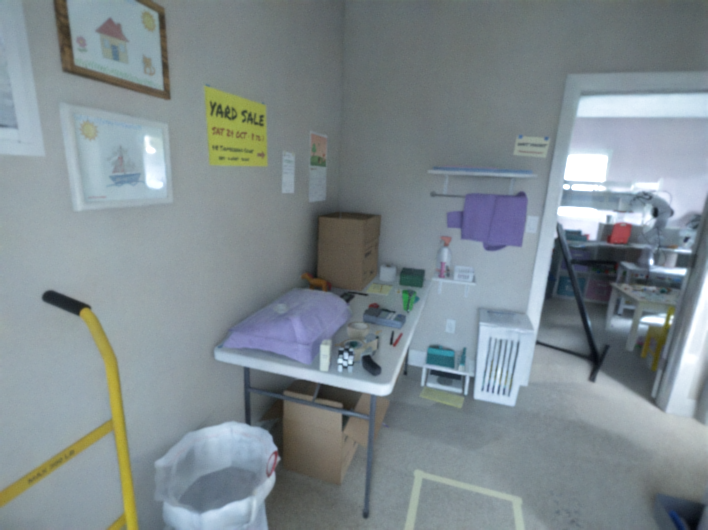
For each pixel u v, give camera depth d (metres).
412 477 1.836
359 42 2.539
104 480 1.118
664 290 3.484
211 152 1.401
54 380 0.941
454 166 2.269
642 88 2.132
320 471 1.783
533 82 2.291
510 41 2.279
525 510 1.682
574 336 3.662
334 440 1.717
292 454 1.812
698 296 2.282
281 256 2.047
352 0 2.493
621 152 7.019
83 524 1.067
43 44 0.832
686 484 1.877
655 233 4.104
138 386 1.200
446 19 2.354
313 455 1.774
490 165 2.467
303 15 1.969
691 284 2.337
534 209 2.447
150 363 1.237
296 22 1.907
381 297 2.251
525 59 2.276
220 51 1.387
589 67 2.191
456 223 2.526
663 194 6.970
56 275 0.916
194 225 1.362
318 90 2.259
